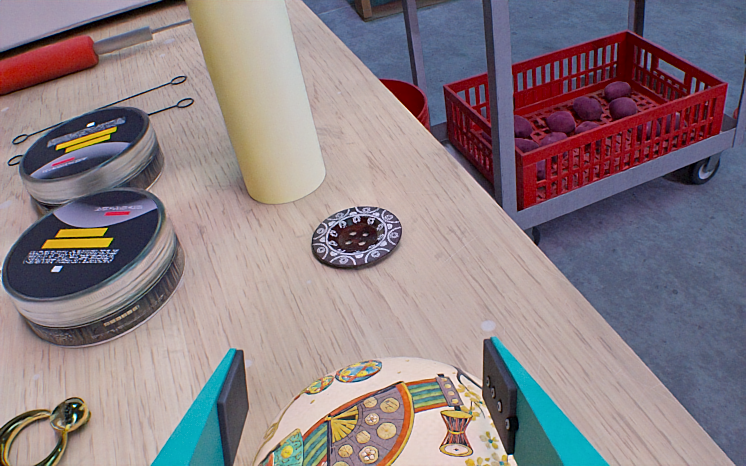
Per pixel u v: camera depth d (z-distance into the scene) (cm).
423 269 33.1
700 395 122.2
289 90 35.5
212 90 53.4
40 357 32.1
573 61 235.2
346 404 20.7
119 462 26.5
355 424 20.0
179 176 43.6
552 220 168.9
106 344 32.2
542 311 29.8
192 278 35.2
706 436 23.6
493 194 160.4
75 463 26.7
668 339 133.9
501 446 19.4
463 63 245.6
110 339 32.2
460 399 20.6
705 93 150.7
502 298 30.8
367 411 20.3
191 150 46.1
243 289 33.9
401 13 294.3
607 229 163.1
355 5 300.8
